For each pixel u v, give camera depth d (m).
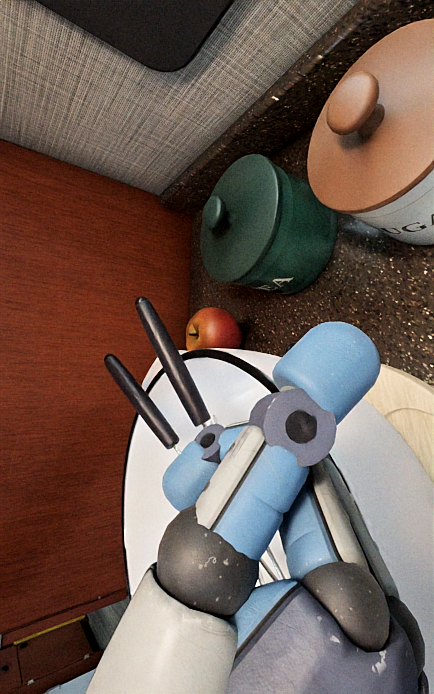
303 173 0.351
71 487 0.413
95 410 0.436
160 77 0.312
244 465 0.060
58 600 0.397
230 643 0.051
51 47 0.285
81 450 0.423
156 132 0.382
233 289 0.436
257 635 0.052
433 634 0.112
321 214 0.297
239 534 0.056
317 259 0.308
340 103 0.176
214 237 0.326
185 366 0.214
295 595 0.054
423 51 0.168
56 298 0.417
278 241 0.276
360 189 0.192
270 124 0.340
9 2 0.251
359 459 0.132
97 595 0.423
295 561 0.060
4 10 0.256
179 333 0.517
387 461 0.141
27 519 0.384
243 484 0.059
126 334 0.467
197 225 0.520
